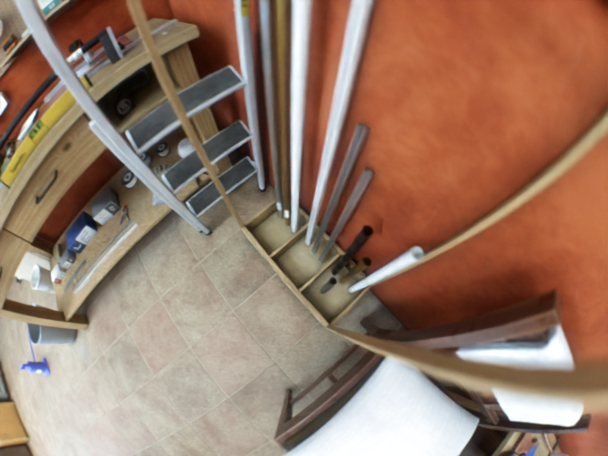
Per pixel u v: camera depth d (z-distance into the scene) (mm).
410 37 204
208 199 900
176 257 1059
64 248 841
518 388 53
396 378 396
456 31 149
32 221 341
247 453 702
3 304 267
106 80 325
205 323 946
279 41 311
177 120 458
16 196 239
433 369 137
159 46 371
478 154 245
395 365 420
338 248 945
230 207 787
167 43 380
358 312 980
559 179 141
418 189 401
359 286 789
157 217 920
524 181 196
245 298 997
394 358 220
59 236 885
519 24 76
